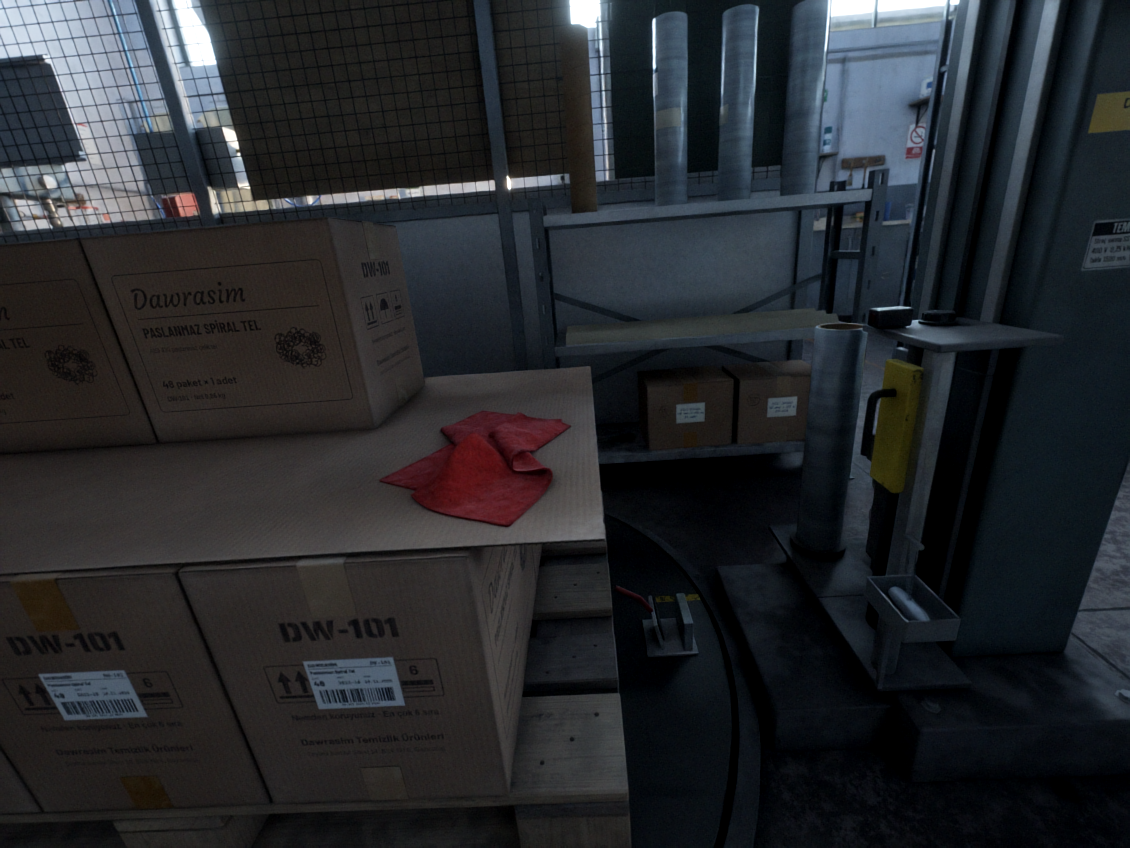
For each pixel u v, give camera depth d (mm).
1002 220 683
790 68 1448
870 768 817
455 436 764
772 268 1926
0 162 1837
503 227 1867
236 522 582
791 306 1975
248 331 816
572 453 702
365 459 742
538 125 1793
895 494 820
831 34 4262
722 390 1692
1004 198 692
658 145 1505
